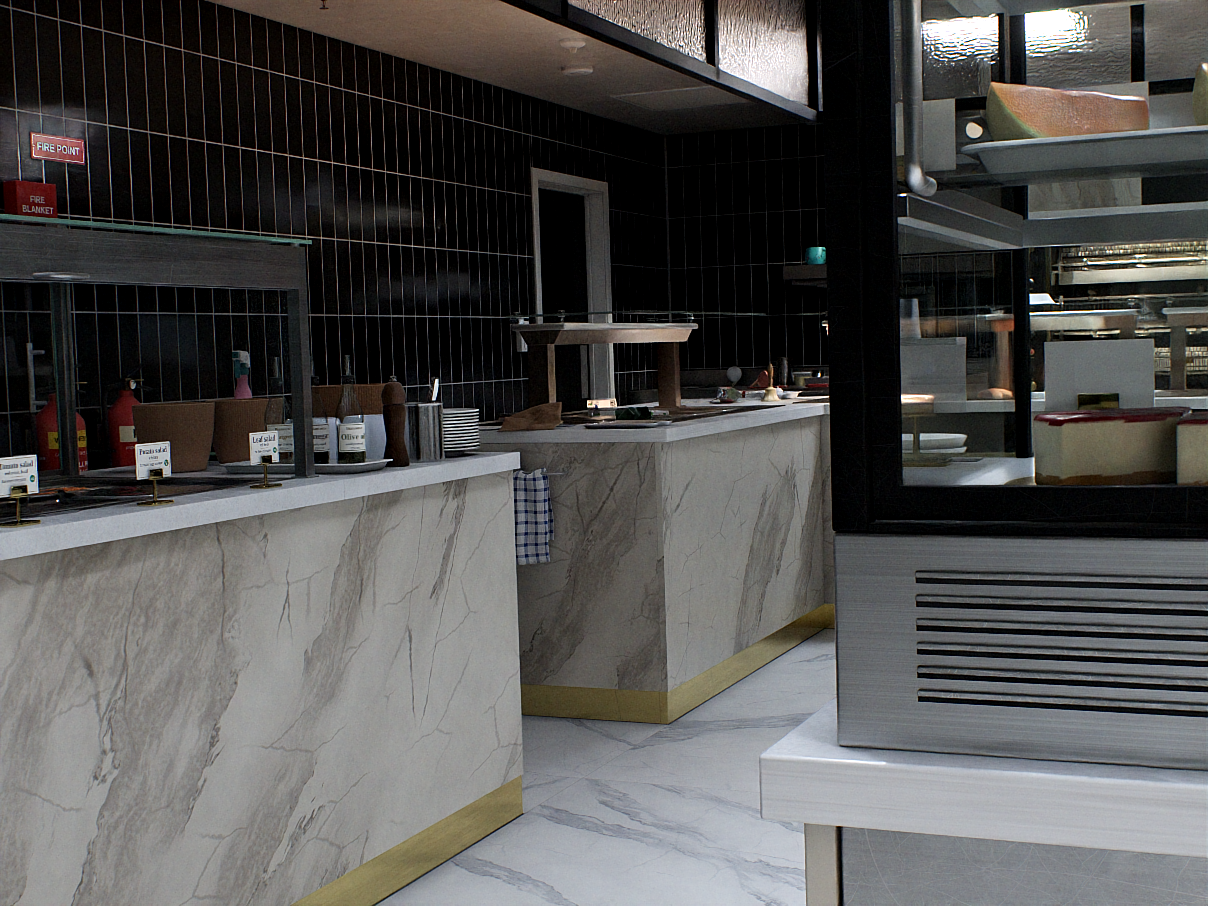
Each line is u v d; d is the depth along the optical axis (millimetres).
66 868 2601
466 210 7636
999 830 928
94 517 2653
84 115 5266
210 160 5866
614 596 5065
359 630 3400
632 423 5033
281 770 3142
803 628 6360
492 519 3950
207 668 2933
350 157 6718
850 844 987
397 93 7064
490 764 3938
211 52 5873
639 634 5041
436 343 7372
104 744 2683
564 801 4207
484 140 7806
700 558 5285
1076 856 935
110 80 5380
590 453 5061
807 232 9653
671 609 5046
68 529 2577
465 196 7628
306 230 6426
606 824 3991
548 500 5104
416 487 3617
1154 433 1159
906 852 974
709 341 9942
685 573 5159
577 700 5145
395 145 7048
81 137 5253
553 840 3874
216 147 5899
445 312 7449
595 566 5083
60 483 3534
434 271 7357
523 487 5084
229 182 5969
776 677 5687
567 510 5106
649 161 9739
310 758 3233
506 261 8012
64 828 2597
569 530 5108
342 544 3341
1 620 2474
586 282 9153
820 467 6570
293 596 3180
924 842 969
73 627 2617
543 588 5159
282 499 3111
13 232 2616
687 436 5119
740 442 5656
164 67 5632
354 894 3387
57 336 3604
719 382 9910
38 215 5001
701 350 9966
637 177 9565
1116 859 927
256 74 6123
